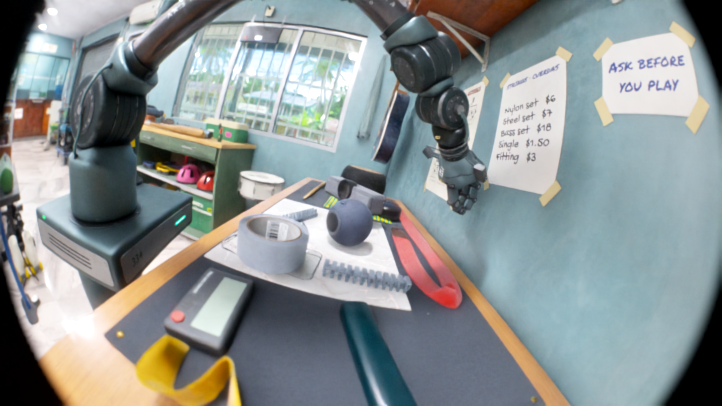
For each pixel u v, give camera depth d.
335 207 0.420
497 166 0.434
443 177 0.409
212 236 0.316
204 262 0.240
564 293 0.192
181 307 0.139
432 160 0.872
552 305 0.204
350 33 1.691
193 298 0.158
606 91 0.158
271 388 0.117
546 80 0.292
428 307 0.291
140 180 0.364
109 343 0.062
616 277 0.120
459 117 0.320
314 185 0.973
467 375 0.164
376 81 1.692
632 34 0.080
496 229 0.392
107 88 0.139
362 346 0.177
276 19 1.595
